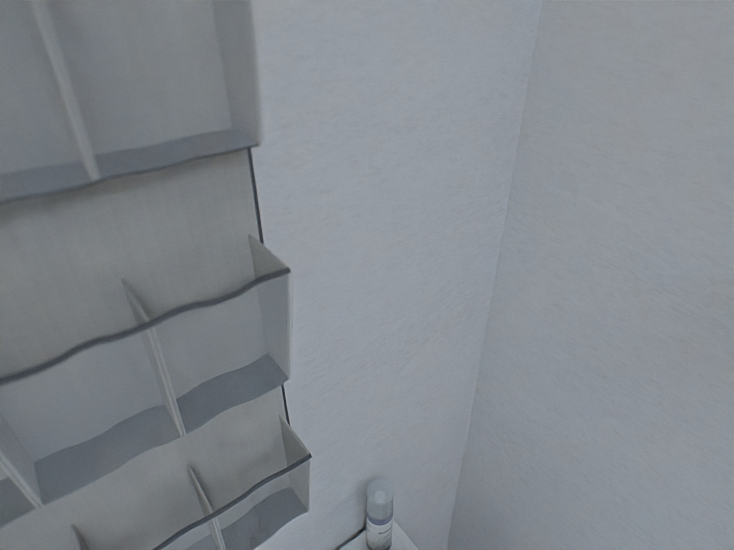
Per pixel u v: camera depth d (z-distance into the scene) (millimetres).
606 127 629
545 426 918
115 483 548
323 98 505
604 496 857
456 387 998
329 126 525
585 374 798
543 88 681
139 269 455
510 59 653
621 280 687
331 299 649
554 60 654
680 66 539
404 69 552
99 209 407
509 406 984
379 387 819
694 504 717
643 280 661
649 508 786
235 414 624
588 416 824
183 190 446
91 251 418
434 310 816
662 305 651
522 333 883
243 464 679
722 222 559
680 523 748
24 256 390
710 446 665
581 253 725
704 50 516
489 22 599
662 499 760
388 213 642
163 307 491
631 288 679
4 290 391
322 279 622
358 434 846
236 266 523
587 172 672
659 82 561
